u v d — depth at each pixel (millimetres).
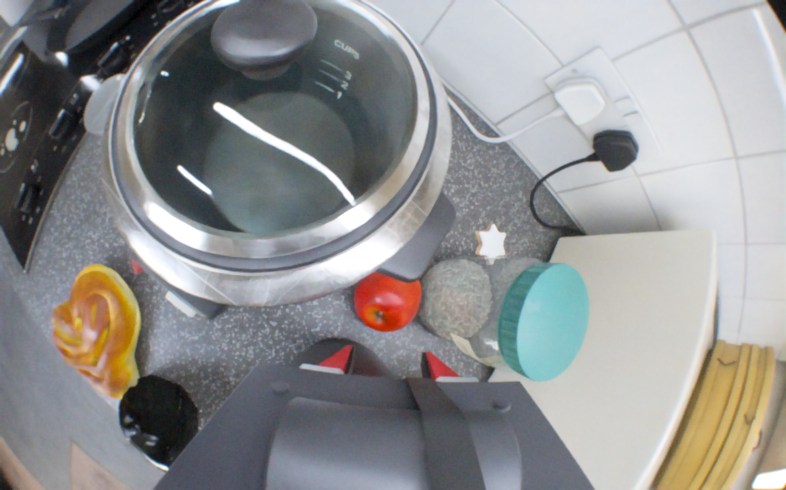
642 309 203
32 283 170
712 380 112
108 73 193
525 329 169
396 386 91
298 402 58
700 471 72
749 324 180
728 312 227
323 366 121
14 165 139
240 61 74
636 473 114
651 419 134
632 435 141
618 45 145
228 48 70
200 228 108
